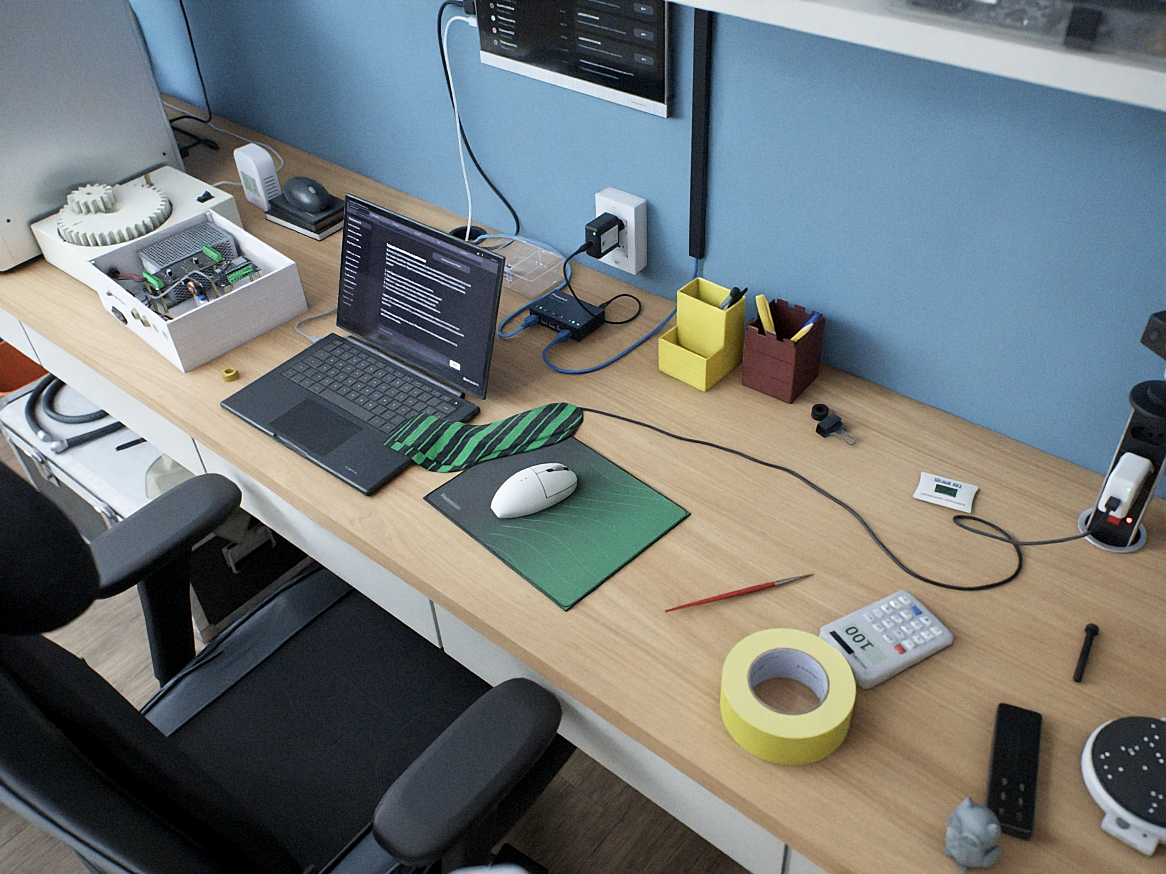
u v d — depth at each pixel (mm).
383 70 1822
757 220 1460
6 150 1723
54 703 813
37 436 2153
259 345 1620
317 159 2093
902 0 909
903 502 1299
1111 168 1114
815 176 1359
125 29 1793
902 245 1330
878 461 1356
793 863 1033
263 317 1630
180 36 2202
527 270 1745
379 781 1320
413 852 1037
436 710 1395
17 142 1731
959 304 1322
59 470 2176
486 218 1857
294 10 1896
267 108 2132
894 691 1094
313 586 1561
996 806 976
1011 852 960
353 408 1470
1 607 773
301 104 2044
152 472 2057
